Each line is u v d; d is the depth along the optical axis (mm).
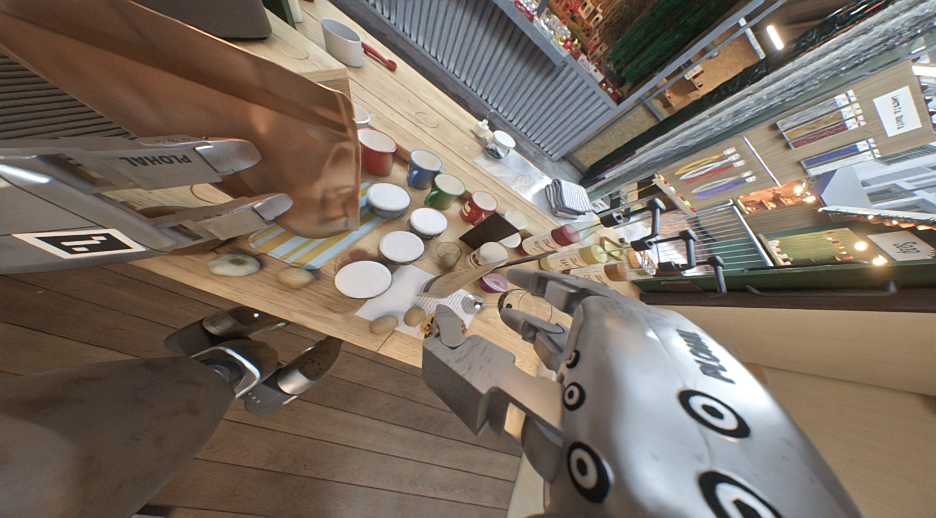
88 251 100
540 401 51
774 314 493
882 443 540
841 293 385
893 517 479
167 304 764
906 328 385
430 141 497
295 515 718
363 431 886
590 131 2420
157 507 607
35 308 636
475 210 449
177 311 768
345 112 127
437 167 445
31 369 597
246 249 288
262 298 277
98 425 144
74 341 646
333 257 335
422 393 1048
